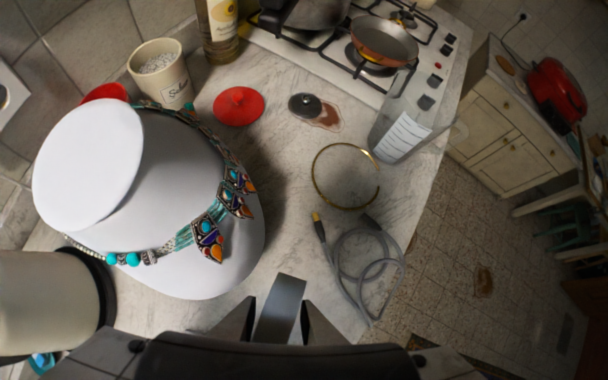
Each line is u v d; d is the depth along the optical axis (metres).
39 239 0.294
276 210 0.392
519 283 1.399
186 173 0.186
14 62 0.158
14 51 0.149
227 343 0.053
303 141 0.441
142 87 0.328
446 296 1.291
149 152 0.148
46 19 0.168
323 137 0.450
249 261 0.247
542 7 0.768
